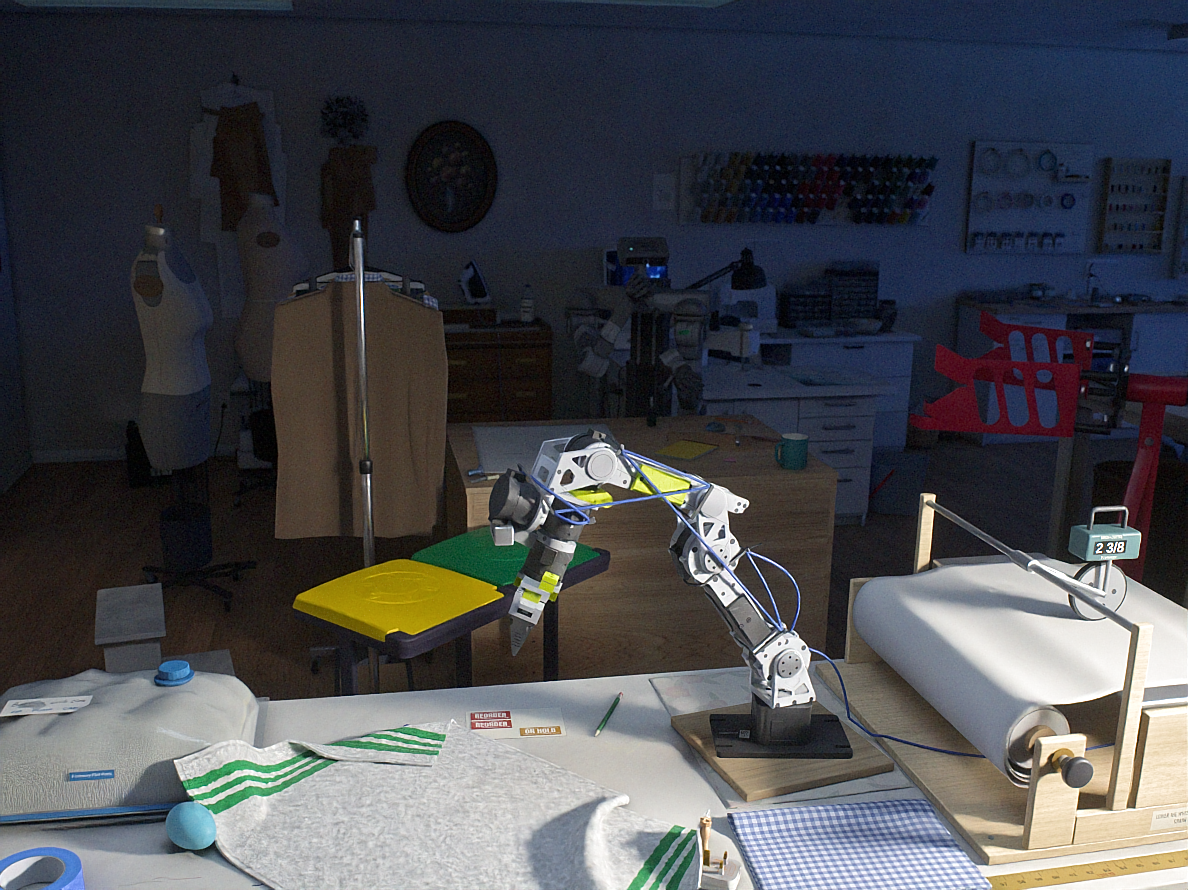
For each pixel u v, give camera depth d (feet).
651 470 5.280
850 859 5.082
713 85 23.454
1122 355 12.405
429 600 8.751
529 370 22.490
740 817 5.323
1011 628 5.919
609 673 11.451
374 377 10.689
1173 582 16.077
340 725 6.255
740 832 5.267
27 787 5.221
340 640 8.588
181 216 22.106
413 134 22.568
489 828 5.292
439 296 23.429
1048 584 6.478
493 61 22.522
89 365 22.438
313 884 4.859
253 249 18.929
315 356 10.518
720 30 23.212
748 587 11.515
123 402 22.733
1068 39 23.525
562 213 23.499
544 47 22.642
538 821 5.354
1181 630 5.934
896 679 6.769
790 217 24.102
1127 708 4.992
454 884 4.878
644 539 11.175
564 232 23.600
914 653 5.987
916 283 25.348
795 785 5.623
